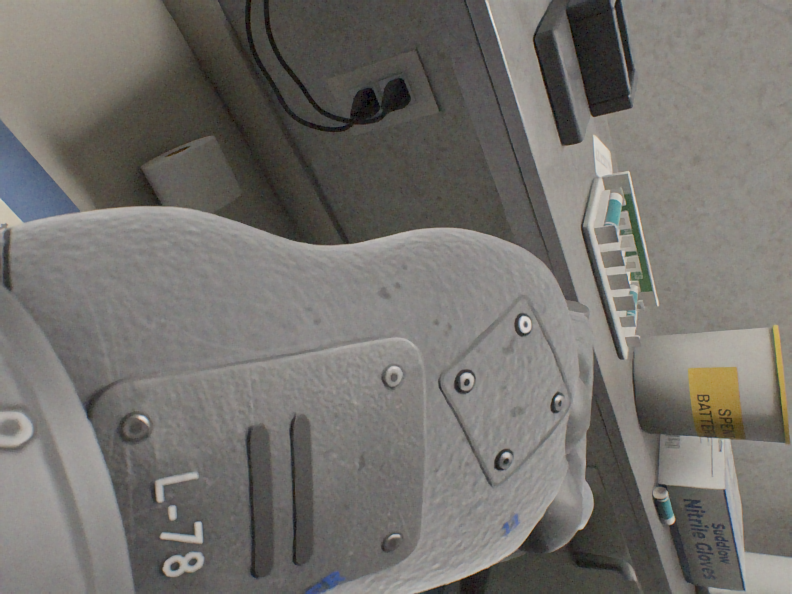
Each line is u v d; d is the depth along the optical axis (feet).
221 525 0.230
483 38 1.153
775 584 2.585
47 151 1.799
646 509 1.979
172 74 2.213
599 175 1.792
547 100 1.394
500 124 1.256
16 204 1.667
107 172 1.957
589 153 1.716
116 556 0.176
